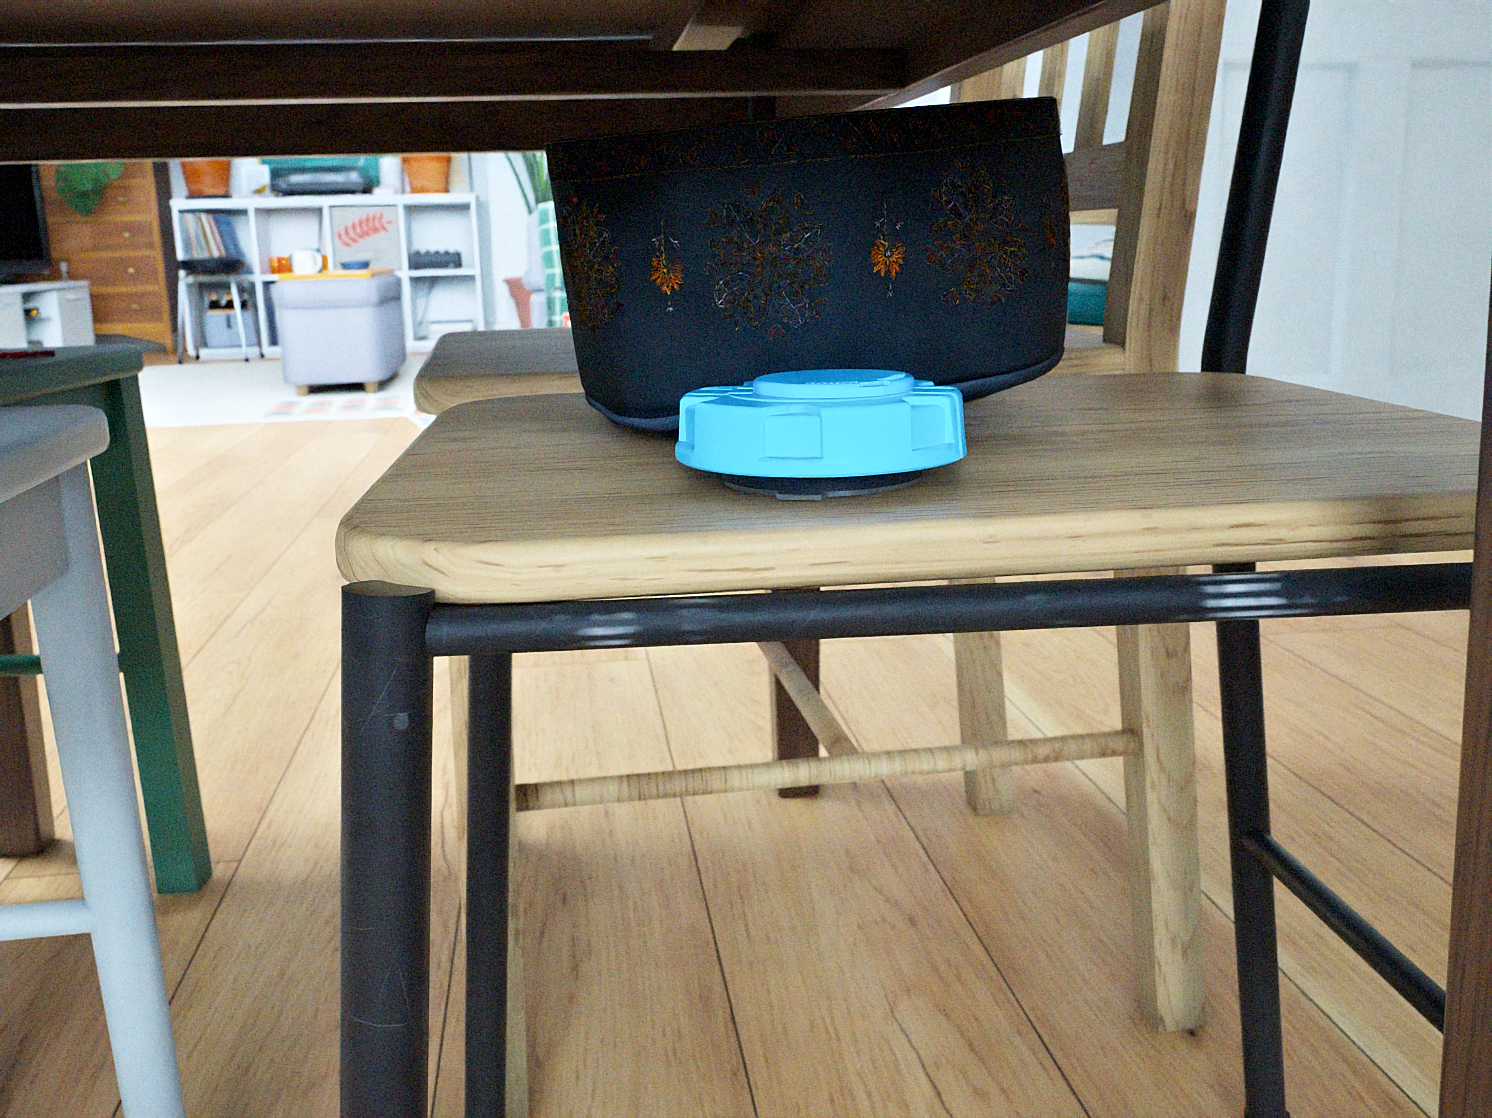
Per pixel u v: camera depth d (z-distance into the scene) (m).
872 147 0.437
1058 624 0.350
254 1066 0.939
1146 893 0.933
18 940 1.121
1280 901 1.126
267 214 7.345
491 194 7.078
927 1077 0.906
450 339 1.072
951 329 0.459
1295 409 0.539
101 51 1.153
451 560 0.340
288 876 1.222
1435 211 2.607
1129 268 0.838
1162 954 0.936
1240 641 0.738
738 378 0.457
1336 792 1.338
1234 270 0.691
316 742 1.551
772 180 0.435
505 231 7.125
